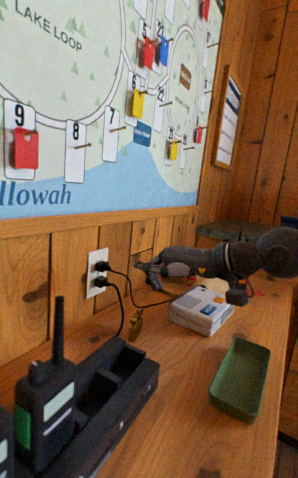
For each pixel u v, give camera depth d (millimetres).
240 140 1555
